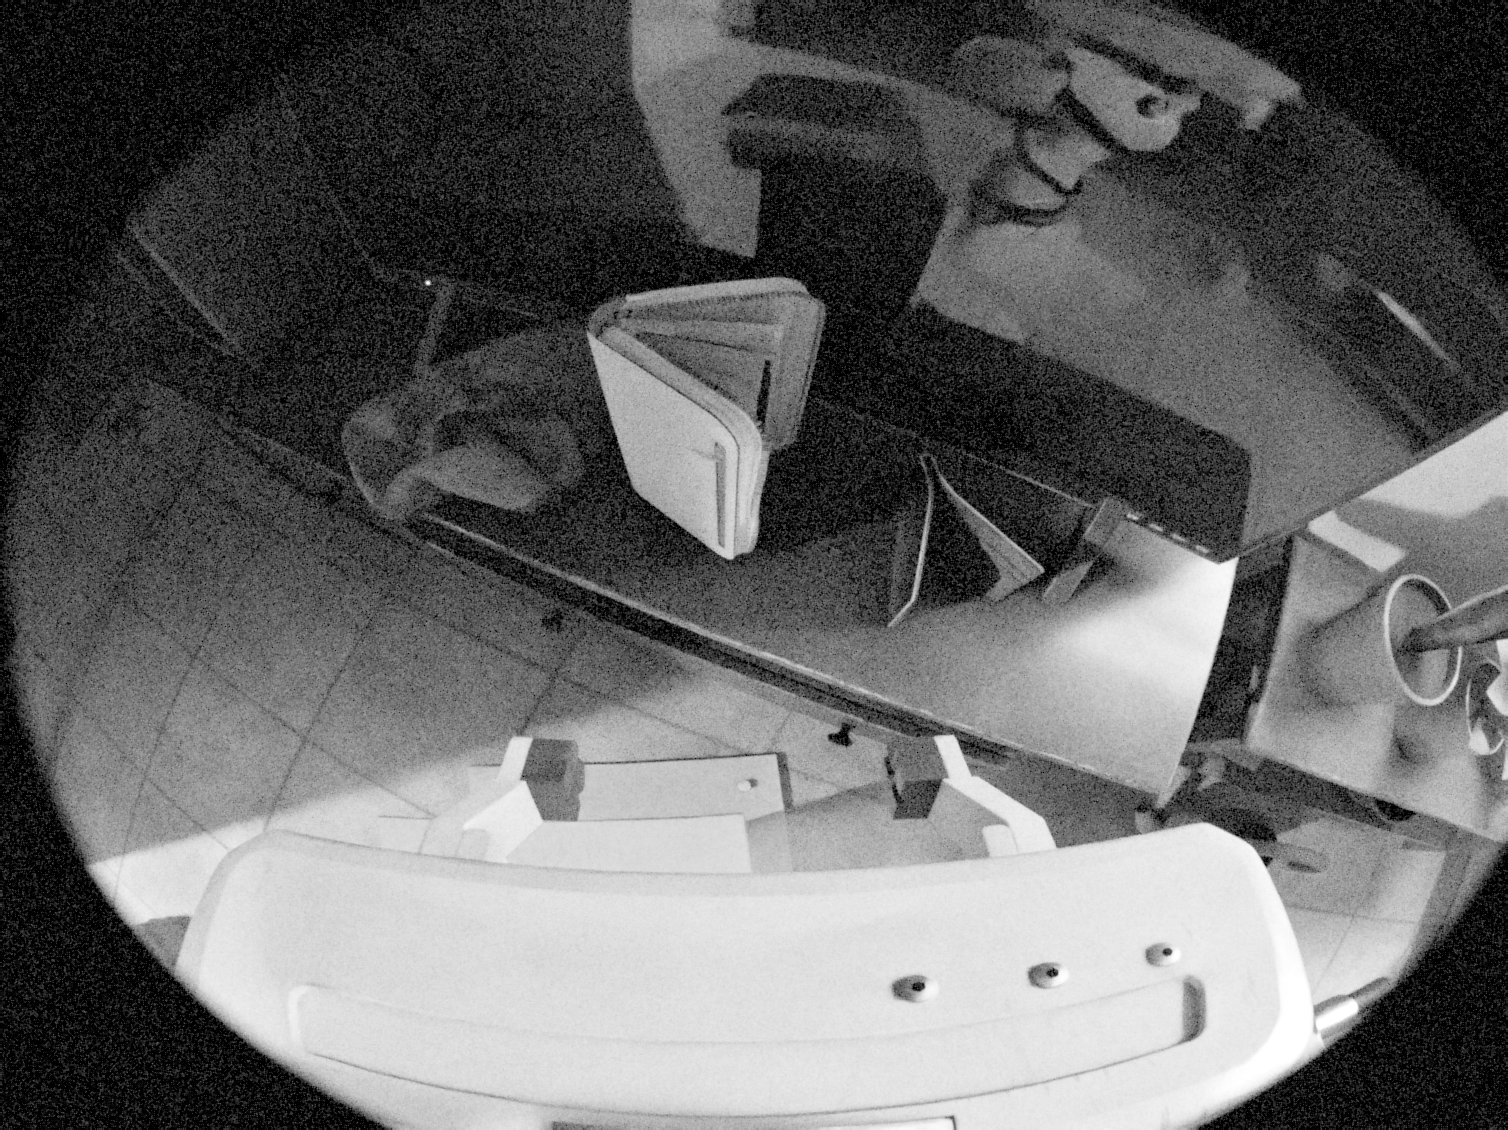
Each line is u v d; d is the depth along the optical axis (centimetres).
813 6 15.7
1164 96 14.7
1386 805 80.4
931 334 34.2
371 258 44.5
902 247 28.5
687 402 27.4
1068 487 43.3
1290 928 8.3
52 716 81.7
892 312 33.6
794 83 20.3
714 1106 6.3
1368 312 18.8
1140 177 19.0
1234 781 84.7
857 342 37.4
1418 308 16.8
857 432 50.2
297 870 8.9
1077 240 23.8
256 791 85.7
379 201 35.8
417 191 33.9
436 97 24.3
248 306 42.5
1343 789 84.6
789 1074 6.9
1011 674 44.5
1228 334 24.7
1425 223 13.1
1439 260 14.1
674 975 8.4
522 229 36.0
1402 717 56.2
